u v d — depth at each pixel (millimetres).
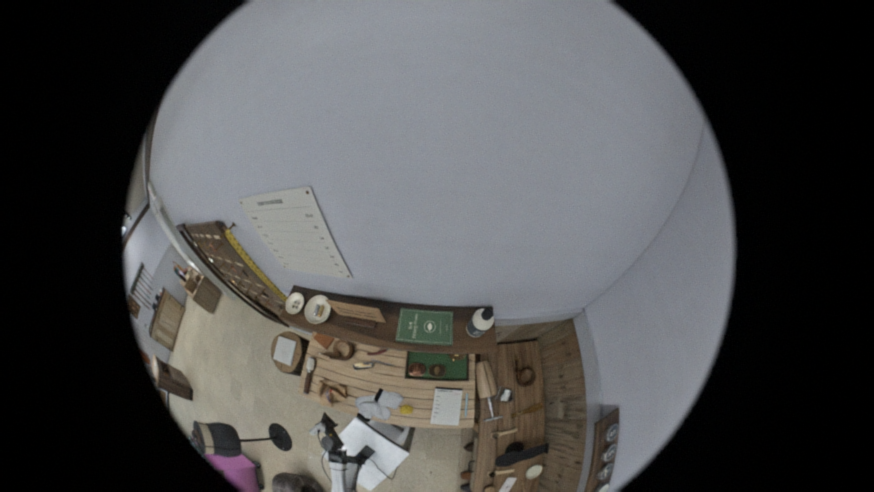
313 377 680
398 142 213
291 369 690
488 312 417
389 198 284
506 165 225
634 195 196
